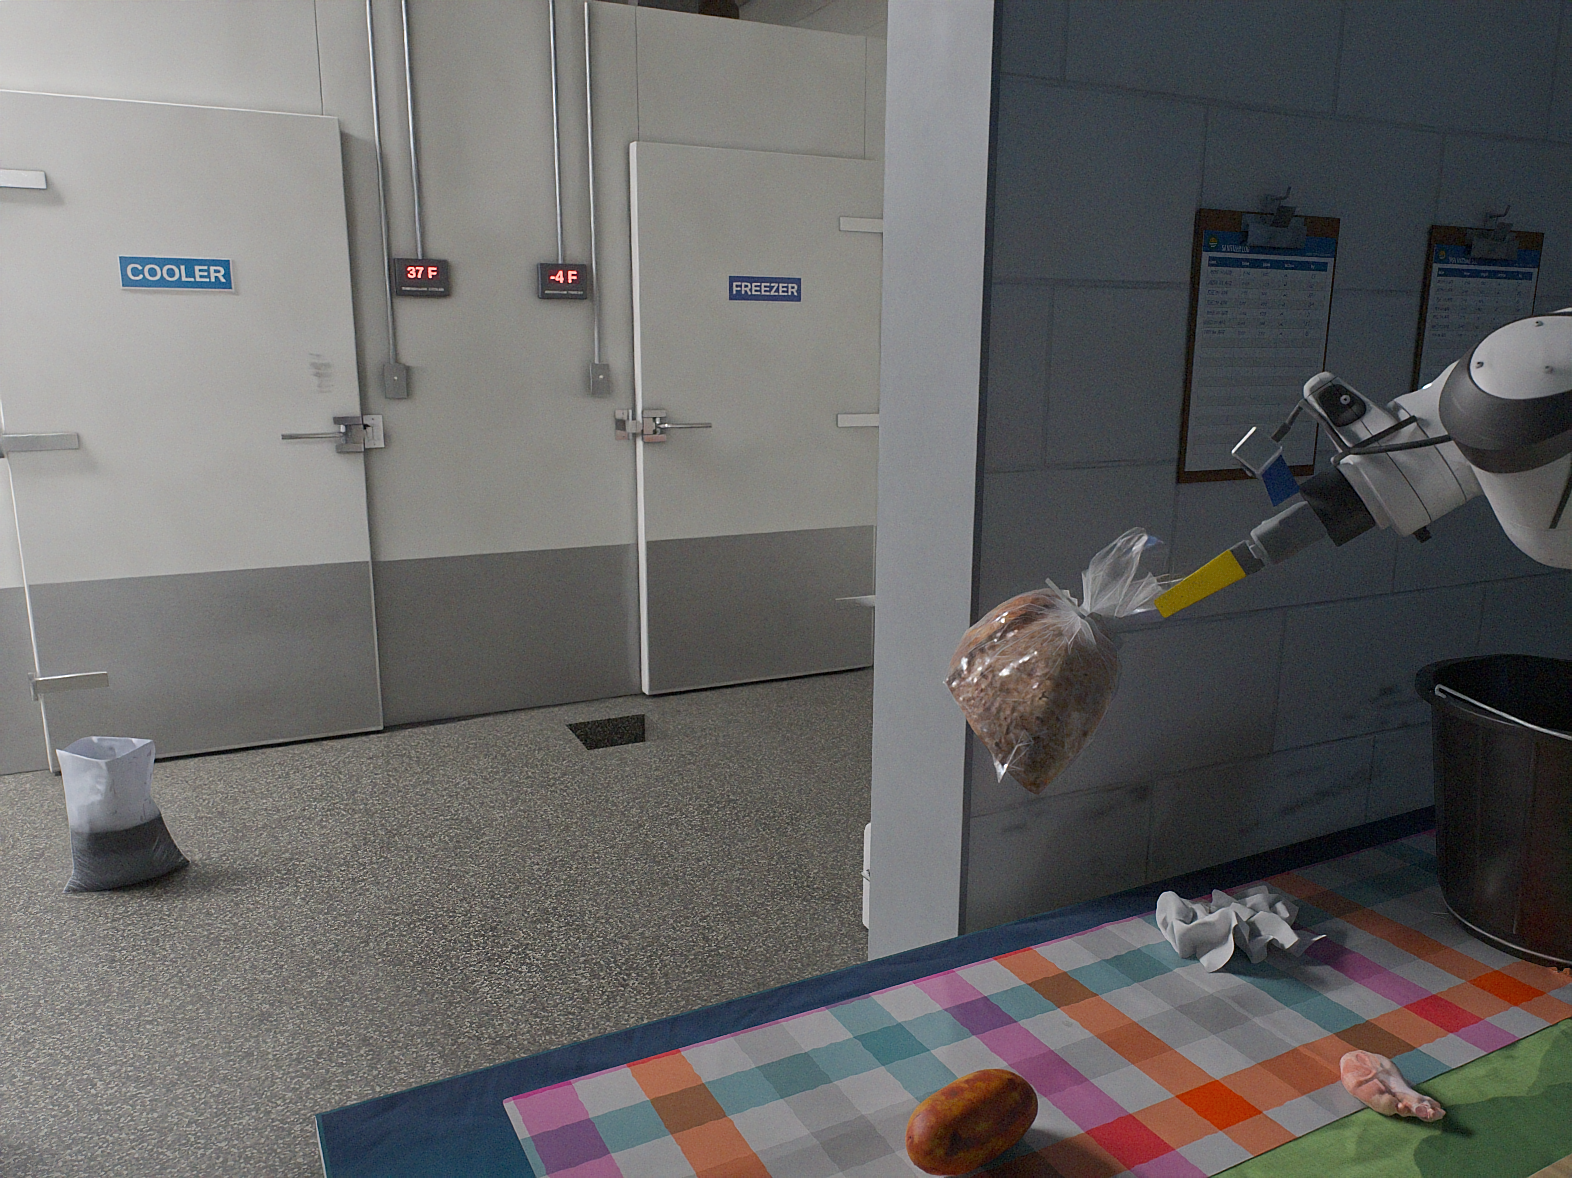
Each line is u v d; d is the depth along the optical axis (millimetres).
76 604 3605
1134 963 1209
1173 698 1476
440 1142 934
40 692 3604
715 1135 943
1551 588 1777
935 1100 891
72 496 3546
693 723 4219
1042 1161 916
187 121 3487
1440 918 1305
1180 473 1402
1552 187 1600
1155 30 1269
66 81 3406
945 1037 1078
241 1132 2032
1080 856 1460
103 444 3555
